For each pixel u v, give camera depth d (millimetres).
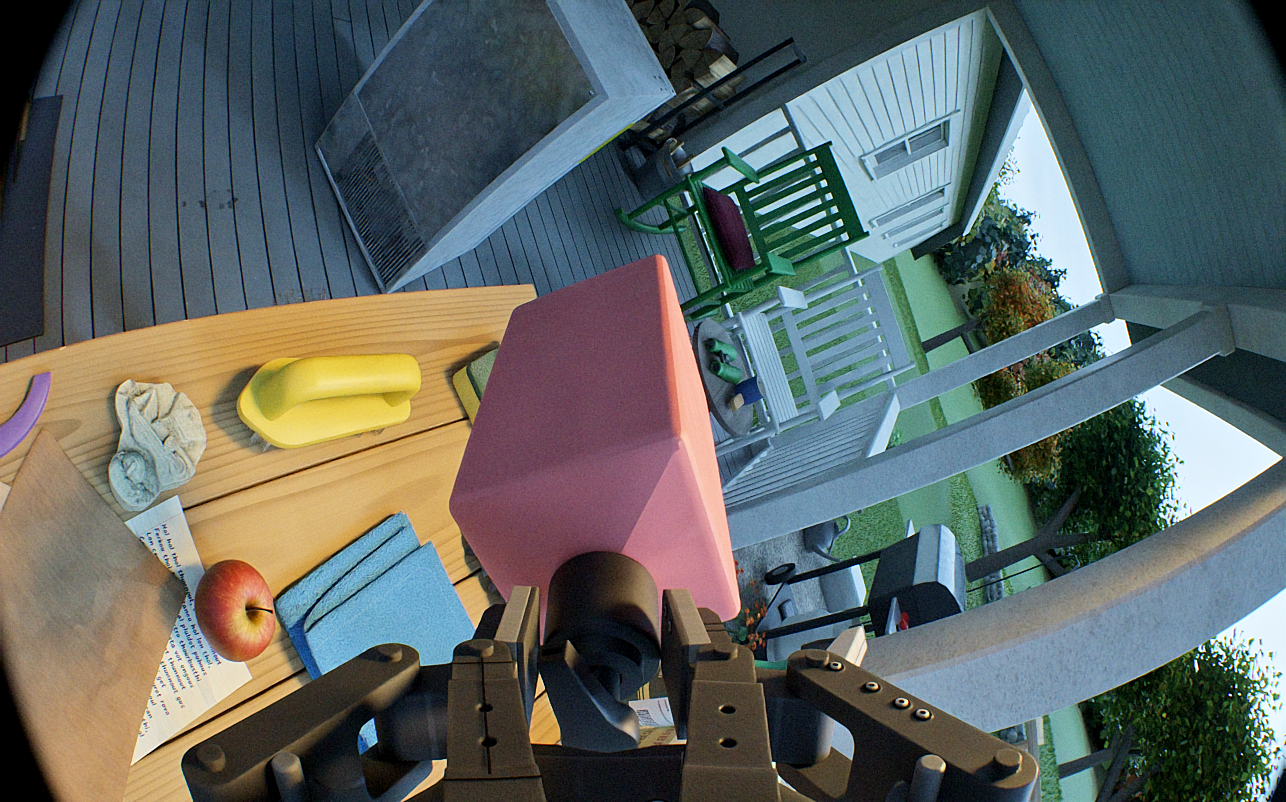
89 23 627
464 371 550
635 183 3125
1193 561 405
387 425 445
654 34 2834
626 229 2865
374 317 496
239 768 56
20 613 146
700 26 2771
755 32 2988
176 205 964
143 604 245
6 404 165
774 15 2909
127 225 822
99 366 249
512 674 101
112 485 233
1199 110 930
